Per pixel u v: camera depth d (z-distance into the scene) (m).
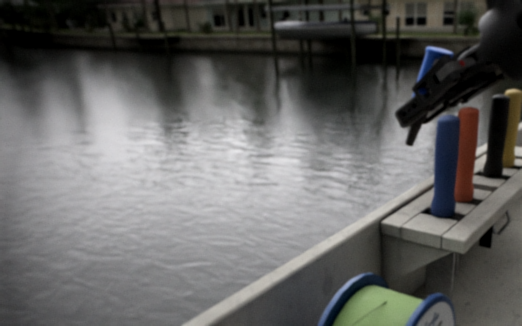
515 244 0.698
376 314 0.304
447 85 0.446
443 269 0.496
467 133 0.470
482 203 0.499
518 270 0.625
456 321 0.520
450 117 0.427
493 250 0.680
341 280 0.420
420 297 0.565
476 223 0.450
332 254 0.398
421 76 0.509
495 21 0.433
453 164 0.442
